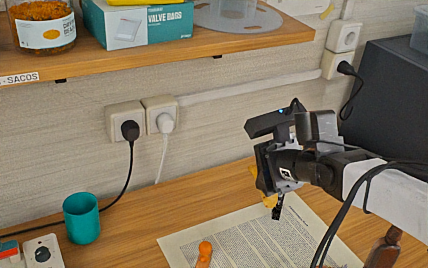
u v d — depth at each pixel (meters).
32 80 0.551
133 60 0.610
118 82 0.901
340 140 0.632
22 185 0.922
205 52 0.667
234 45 0.688
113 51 0.610
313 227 0.987
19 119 0.835
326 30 1.133
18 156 0.879
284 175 0.715
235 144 1.203
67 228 0.872
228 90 1.053
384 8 1.203
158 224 0.955
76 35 0.648
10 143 0.853
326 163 0.586
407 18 1.282
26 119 0.842
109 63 0.594
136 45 0.630
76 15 0.722
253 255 0.903
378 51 1.171
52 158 0.923
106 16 0.580
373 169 0.517
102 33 0.606
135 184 1.092
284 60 1.116
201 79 1.010
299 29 0.758
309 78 1.182
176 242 0.915
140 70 0.912
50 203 0.988
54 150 0.914
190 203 1.021
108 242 0.900
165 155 1.089
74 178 0.983
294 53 1.120
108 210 0.978
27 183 0.926
